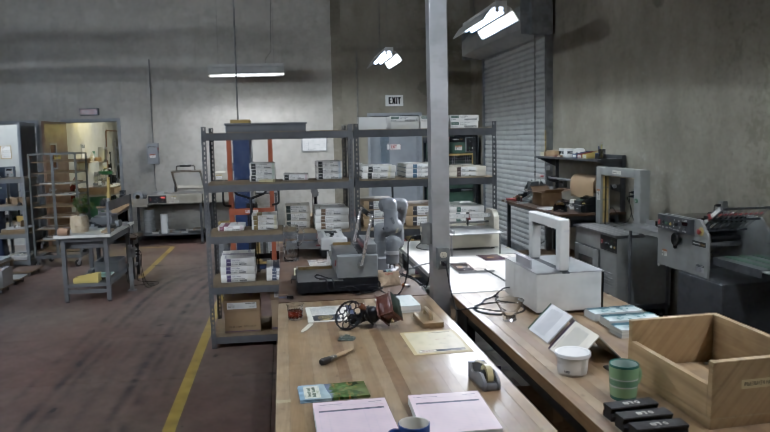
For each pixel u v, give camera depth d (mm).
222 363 5239
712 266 4988
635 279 6111
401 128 5927
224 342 5627
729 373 1791
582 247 6738
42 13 11466
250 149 9099
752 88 5035
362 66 12386
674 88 6077
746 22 5062
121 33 11699
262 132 5501
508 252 4706
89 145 13895
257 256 7701
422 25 12474
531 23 8620
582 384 2172
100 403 4443
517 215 10289
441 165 3382
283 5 12065
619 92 7096
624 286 6101
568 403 2053
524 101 9771
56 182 9578
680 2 5914
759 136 4982
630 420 1805
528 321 2937
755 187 5050
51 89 11616
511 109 10356
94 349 5638
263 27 12052
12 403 4445
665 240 5115
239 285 5621
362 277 3556
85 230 7448
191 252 10633
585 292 3051
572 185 7805
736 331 2140
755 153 5035
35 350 5622
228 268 5723
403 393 2136
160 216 11518
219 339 5618
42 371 5089
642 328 2221
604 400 2033
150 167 12005
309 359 2489
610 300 3271
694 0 5707
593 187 7286
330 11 12200
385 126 5767
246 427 4044
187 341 5839
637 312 2938
